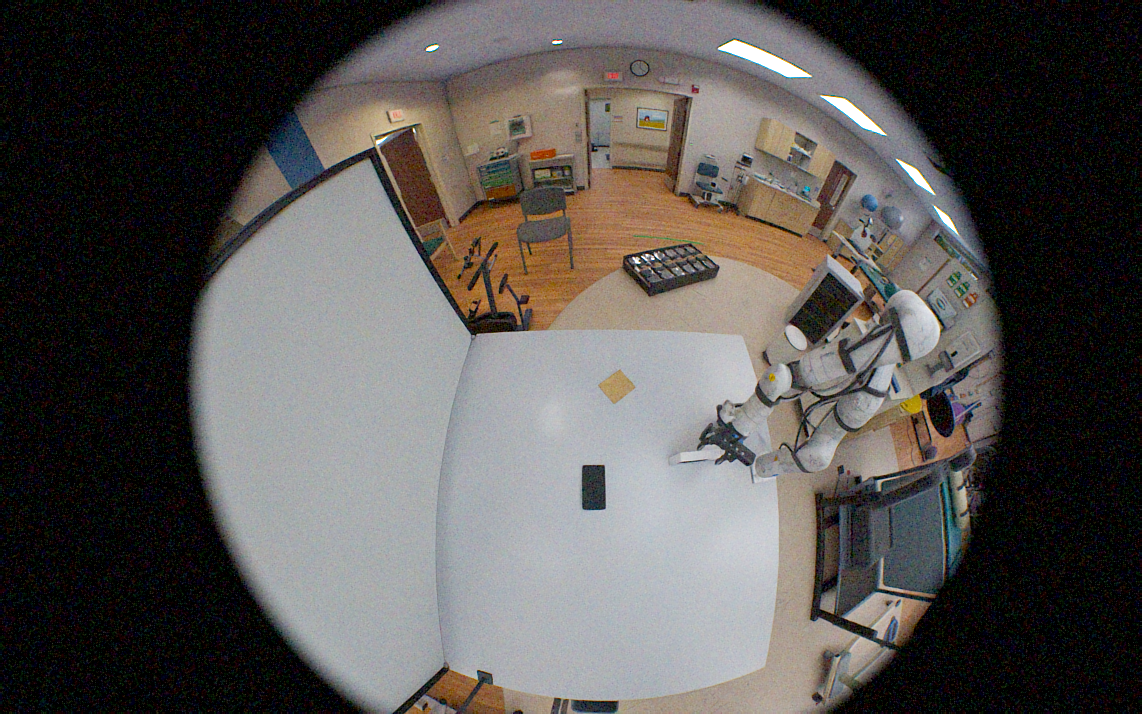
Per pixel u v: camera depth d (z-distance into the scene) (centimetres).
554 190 180.3
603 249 244.4
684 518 62.5
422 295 60.5
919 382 49.8
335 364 29.6
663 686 28.6
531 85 159.6
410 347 57.4
